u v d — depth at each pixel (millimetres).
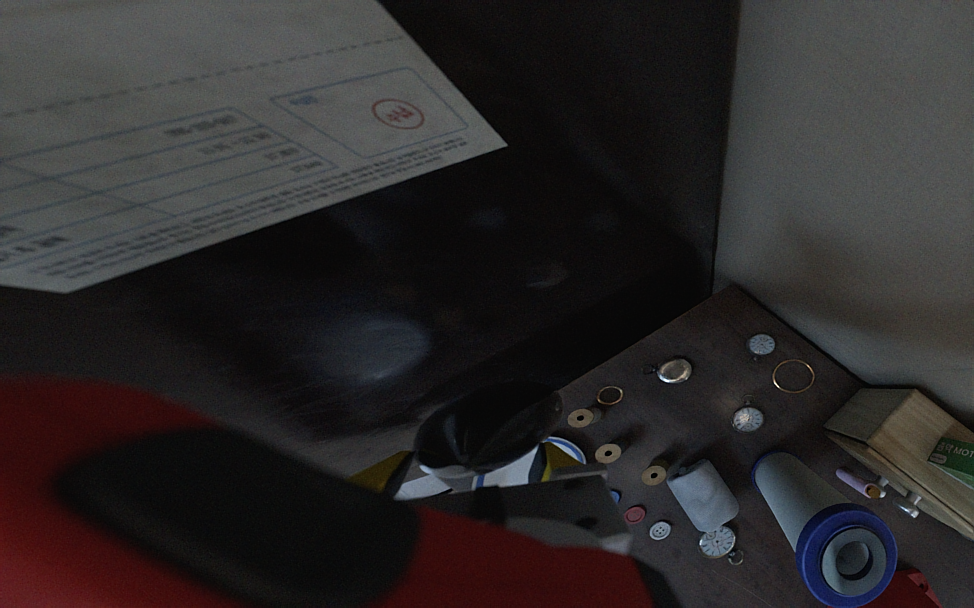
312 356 184
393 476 119
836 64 164
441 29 106
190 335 136
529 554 51
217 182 104
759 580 399
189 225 108
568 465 143
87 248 98
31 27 68
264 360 167
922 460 355
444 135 132
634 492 396
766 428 463
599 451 368
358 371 218
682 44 164
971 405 368
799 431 474
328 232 136
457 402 166
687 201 300
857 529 225
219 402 172
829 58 163
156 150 91
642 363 450
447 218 164
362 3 92
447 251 181
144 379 140
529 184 178
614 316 437
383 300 182
